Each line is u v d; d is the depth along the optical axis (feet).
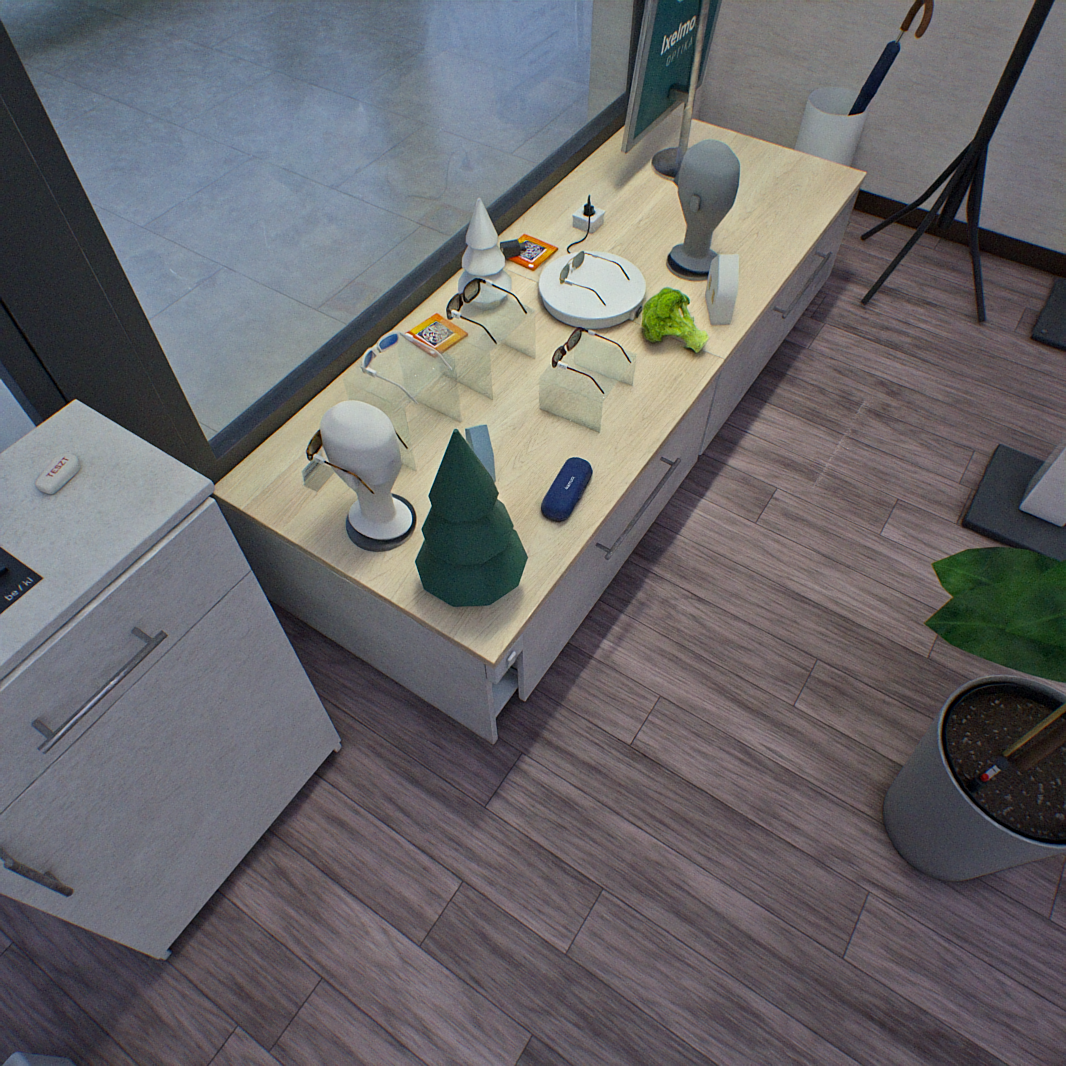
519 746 6.263
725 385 7.170
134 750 4.030
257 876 5.726
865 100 8.604
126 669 3.510
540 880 5.694
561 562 5.480
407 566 5.472
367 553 5.537
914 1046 5.102
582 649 6.746
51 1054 5.116
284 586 6.499
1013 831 4.575
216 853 5.219
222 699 4.482
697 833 5.872
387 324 6.807
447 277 7.245
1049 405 8.330
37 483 3.599
